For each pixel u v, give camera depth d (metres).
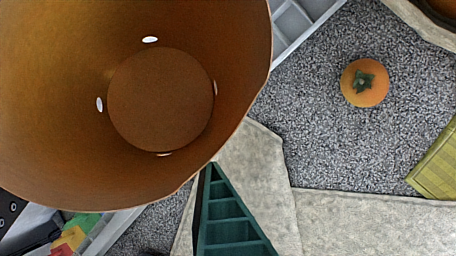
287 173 0.530
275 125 0.538
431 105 0.443
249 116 0.554
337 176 0.510
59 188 0.106
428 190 0.456
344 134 0.497
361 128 0.486
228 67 0.163
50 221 0.829
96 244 0.685
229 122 0.131
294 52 0.510
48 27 0.142
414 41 0.440
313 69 0.502
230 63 0.157
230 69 0.159
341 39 0.479
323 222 0.524
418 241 0.470
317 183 0.524
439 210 0.449
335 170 0.510
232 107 0.141
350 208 0.505
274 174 0.523
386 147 0.475
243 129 0.557
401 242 0.480
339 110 0.495
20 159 0.109
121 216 0.642
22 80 0.133
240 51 0.135
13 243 0.771
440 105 0.438
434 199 0.452
